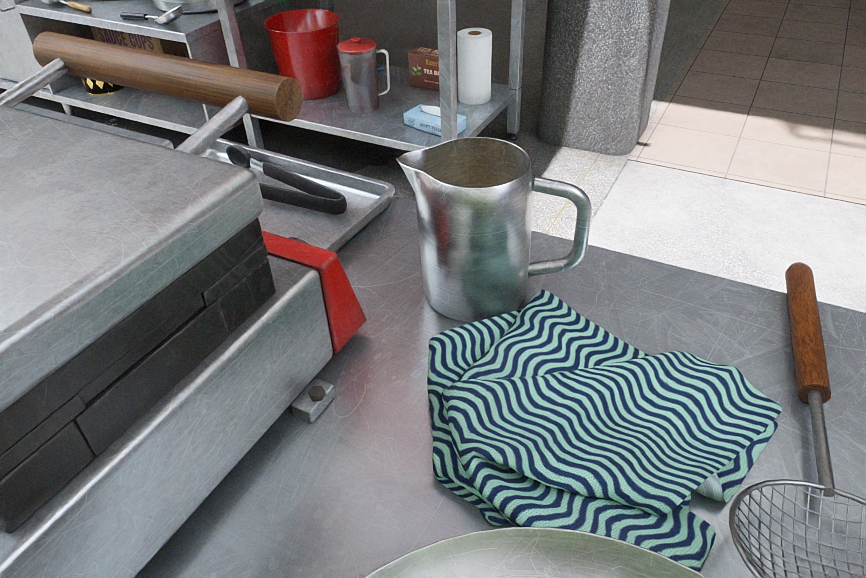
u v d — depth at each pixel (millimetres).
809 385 455
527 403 444
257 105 448
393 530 401
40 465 303
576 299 565
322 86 2340
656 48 2291
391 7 3885
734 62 3056
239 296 396
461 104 2297
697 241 1964
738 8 3671
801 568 376
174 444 365
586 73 2263
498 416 431
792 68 2977
